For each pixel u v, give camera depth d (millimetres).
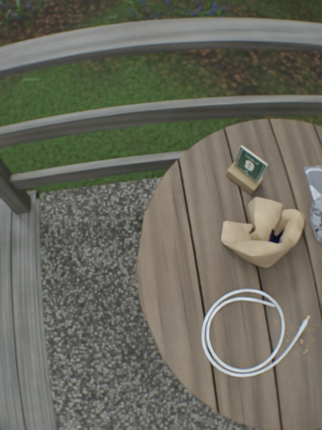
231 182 831
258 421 641
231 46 892
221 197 818
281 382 669
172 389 1491
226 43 880
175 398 1476
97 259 1707
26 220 1779
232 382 673
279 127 890
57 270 1688
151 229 791
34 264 1697
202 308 732
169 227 793
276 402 654
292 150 865
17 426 1408
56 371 1516
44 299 1637
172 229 791
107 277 1677
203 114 1260
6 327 1583
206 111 1244
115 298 1641
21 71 870
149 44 863
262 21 909
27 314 1609
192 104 1210
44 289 1654
